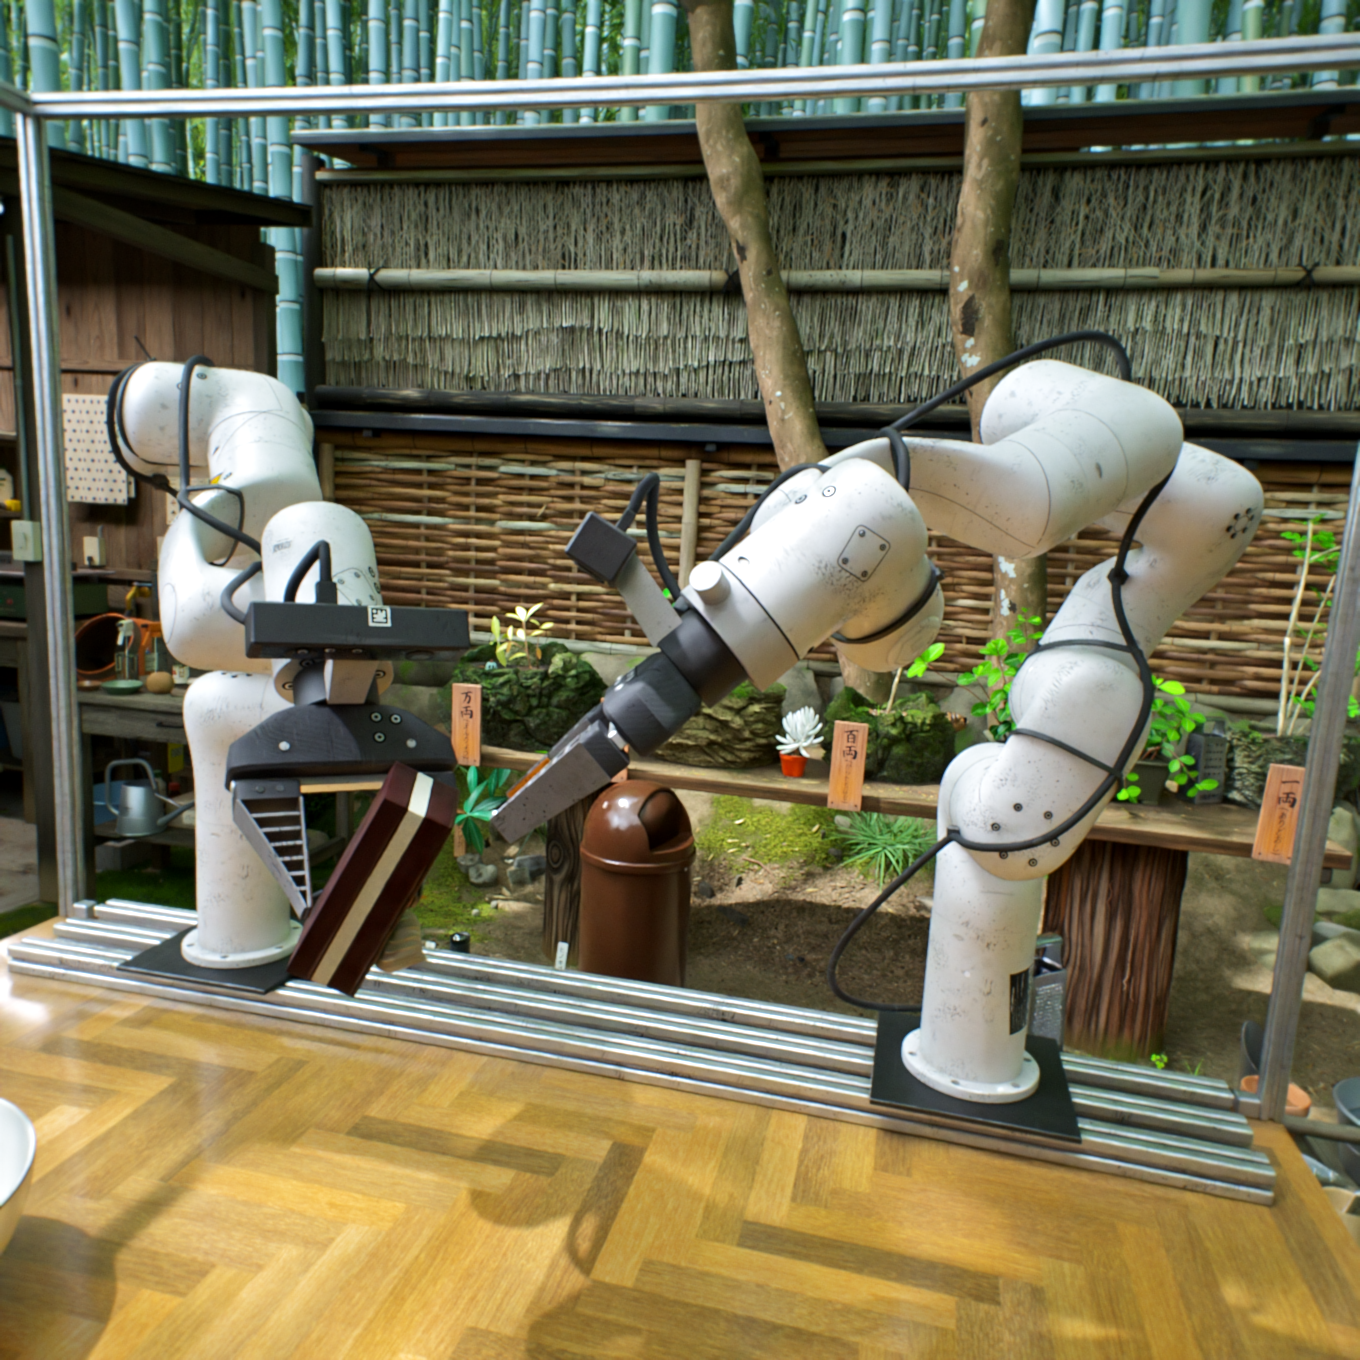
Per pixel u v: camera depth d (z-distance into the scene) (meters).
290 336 7.251
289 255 7.167
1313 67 0.875
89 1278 0.718
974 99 3.484
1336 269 3.567
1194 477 0.800
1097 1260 0.788
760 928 3.459
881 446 0.686
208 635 0.712
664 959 2.565
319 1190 0.815
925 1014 0.975
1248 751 2.828
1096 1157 0.897
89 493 4.550
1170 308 3.762
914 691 4.029
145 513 4.578
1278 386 3.724
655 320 4.190
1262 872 3.584
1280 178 3.614
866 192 3.948
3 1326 0.676
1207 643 3.844
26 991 1.112
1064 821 0.801
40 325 1.189
